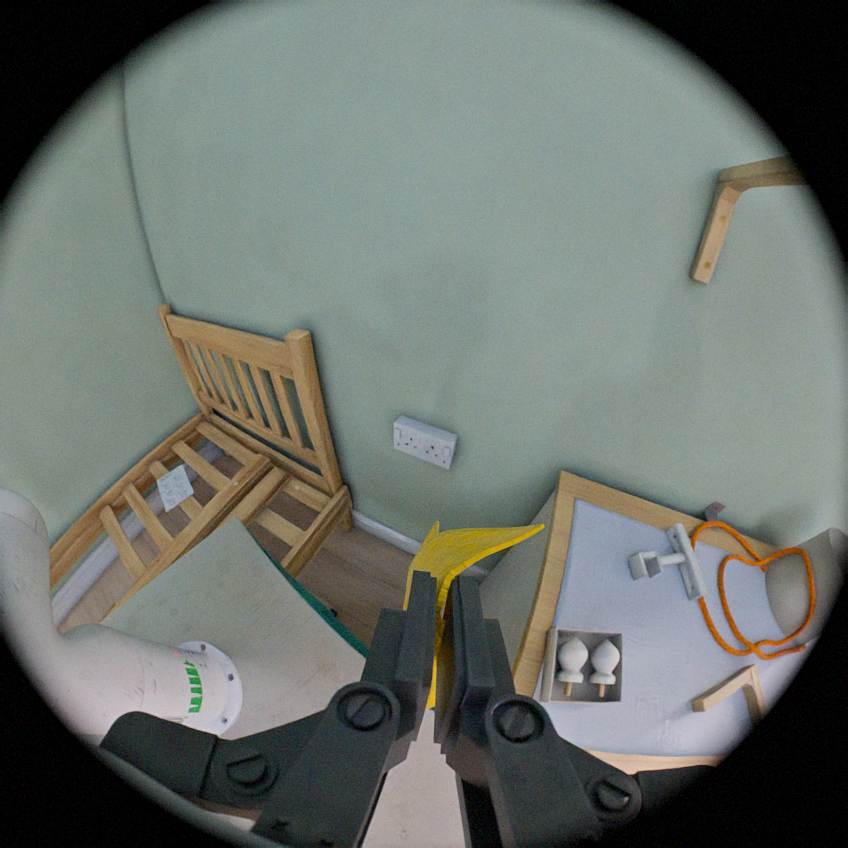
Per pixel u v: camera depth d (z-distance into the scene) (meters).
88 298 0.618
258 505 0.914
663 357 0.328
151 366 0.975
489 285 0.403
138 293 0.807
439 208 0.359
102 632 0.106
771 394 0.241
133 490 0.919
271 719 0.194
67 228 0.435
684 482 0.411
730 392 0.287
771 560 0.267
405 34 0.186
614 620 0.290
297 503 1.304
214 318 0.811
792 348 0.190
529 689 0.239
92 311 0.651
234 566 0.333
